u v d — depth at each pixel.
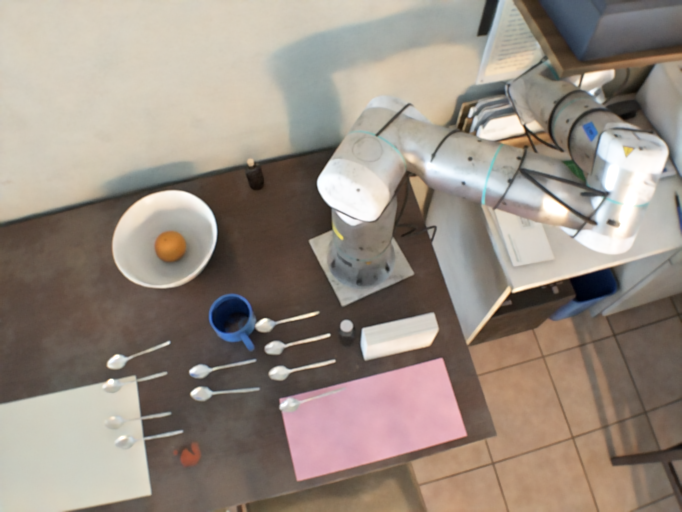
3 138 1.057
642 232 1.287
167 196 1.239
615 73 1.401
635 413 1.828
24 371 1.146
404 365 1.157
